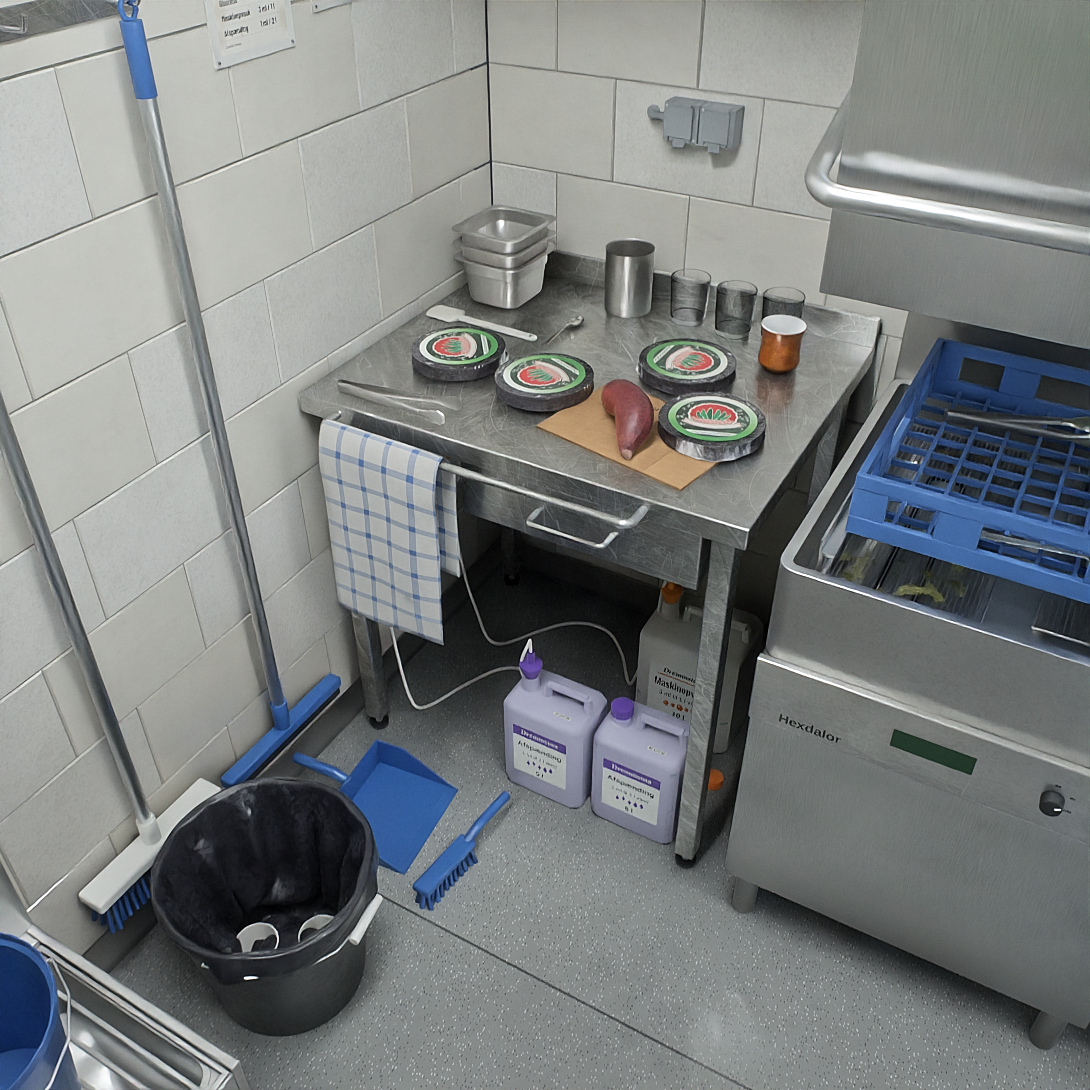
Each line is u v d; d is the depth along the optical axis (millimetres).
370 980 1929
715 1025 1854
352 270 1954
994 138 1064
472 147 2176
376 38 1818
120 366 1548
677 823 2151
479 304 2192
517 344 2043
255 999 1730
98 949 1895
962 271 1151
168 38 1446
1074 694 1379
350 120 1824
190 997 1904
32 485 1413
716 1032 1844
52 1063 1348
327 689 2213
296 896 1974
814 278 2026
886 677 1523
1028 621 1536
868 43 1076
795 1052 1813
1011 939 1677
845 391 1890
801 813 1768
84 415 1517
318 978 1741
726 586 1665
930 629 1441
